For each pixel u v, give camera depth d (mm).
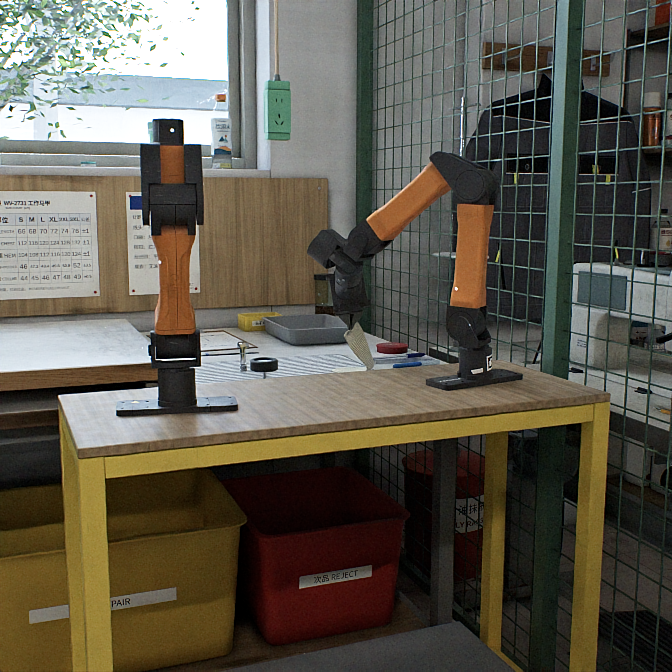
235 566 1874
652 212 3148
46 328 2211
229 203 2560
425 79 2744
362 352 1913
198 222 1266
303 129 2623
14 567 1690
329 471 2346
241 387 1596
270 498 2290
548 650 1872
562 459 1780
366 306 1807
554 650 1846
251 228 2595
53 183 2373
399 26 2685
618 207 2801
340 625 1997
